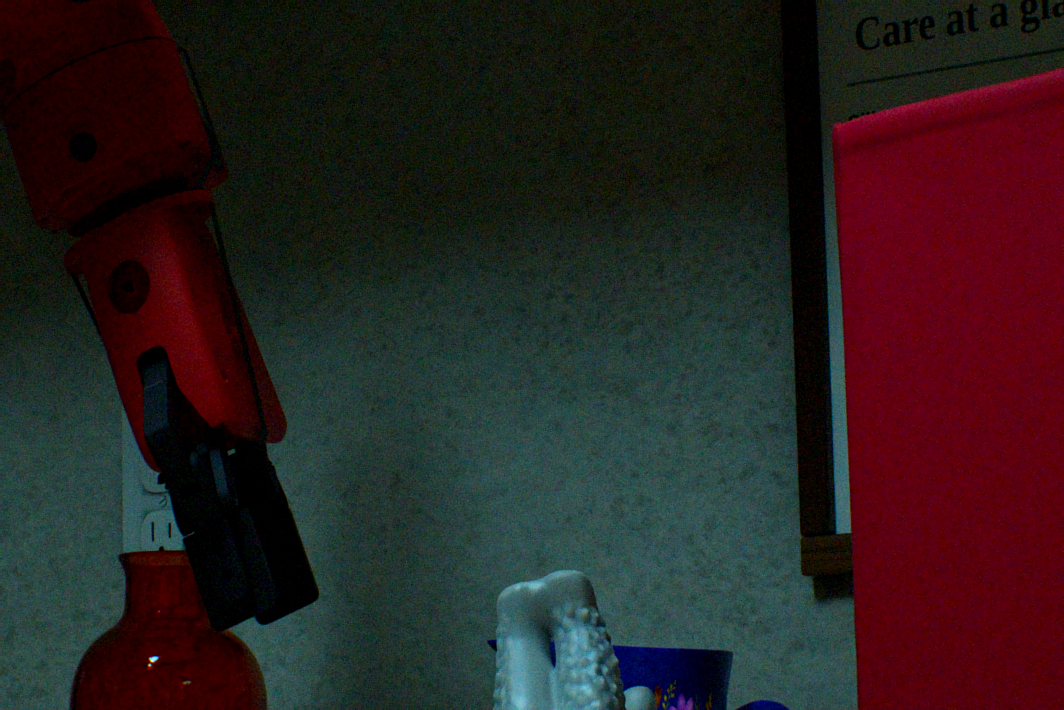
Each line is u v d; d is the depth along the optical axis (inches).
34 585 67.39
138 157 47.80
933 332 37.76
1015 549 36.53
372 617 61.51
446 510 60.60
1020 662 36.37
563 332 59.23
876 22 55.21
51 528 67.21
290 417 63.24
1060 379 36.12
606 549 58.21
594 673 43.34
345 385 62.42
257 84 64.55
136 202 49.87
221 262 49.87
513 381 59.86
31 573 67.48
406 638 60.95
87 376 66.90
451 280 60.99
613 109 58.94
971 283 37.30
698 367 57.29
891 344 38.31
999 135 37.07
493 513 59.90
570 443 58.92
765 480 56.20
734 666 56.28
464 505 60.34
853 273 38.91
